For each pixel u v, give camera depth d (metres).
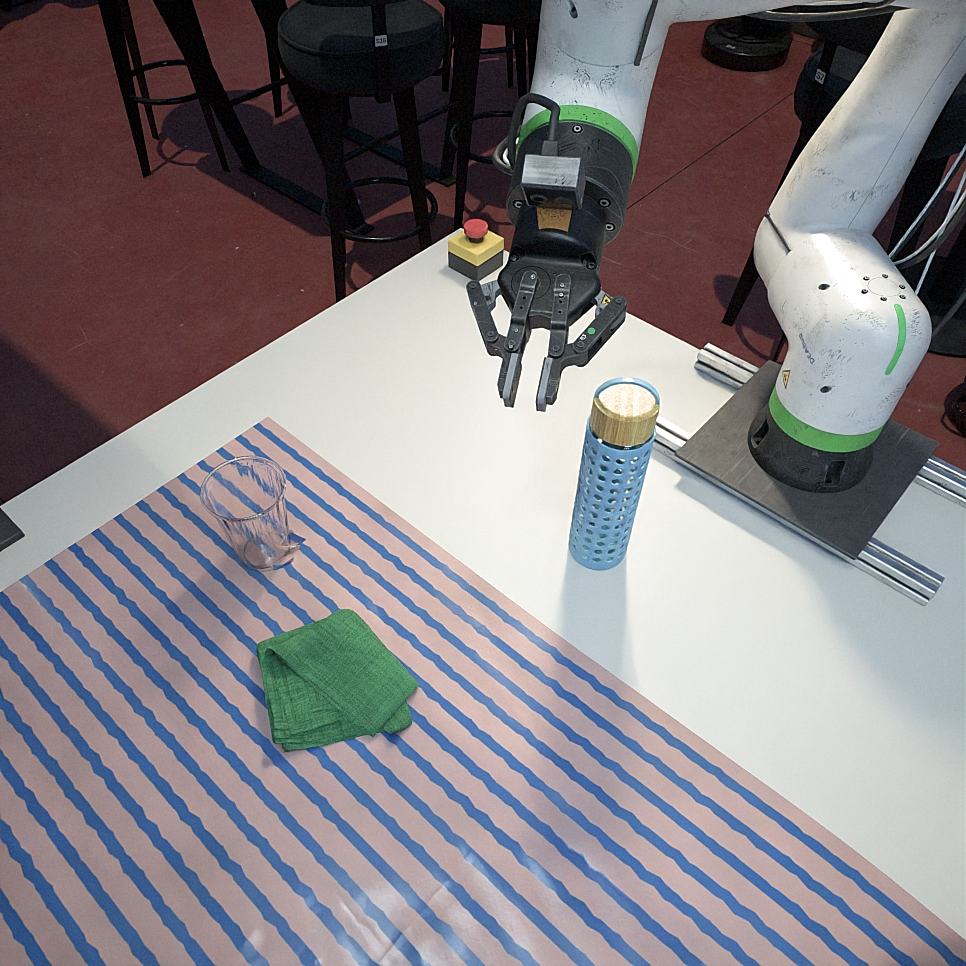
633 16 0.587
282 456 1.084
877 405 0.898
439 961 0.700
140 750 0.821
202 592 0.944
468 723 0.841
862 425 0.922
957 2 0.604
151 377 2.274
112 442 1.101
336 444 1.100
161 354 2.338
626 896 0.735
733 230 2.767
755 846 0.764
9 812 0.781
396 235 2.245
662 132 3.220
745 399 1.108
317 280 2.573
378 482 1.056
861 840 0.769
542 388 0.603
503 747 0.824
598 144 0.632
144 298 2.508
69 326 2.418
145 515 1.018
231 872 0.747
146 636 0.905
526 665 0.884
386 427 1.121
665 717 0.846
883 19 1.495
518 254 0.647
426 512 1.024
